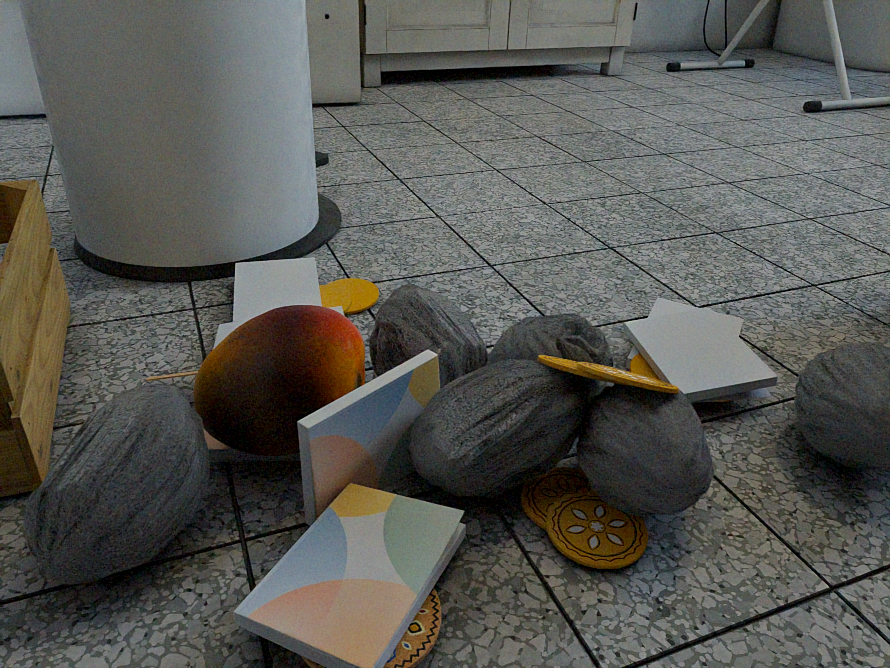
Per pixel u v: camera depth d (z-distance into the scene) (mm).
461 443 550
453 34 2012
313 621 451
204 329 825
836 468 647
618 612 503
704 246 1089
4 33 1514
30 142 1448
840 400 598
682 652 478
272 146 913
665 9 2701
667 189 1321
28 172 1287
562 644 480
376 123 1672
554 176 1366
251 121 876
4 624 479
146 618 487
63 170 917
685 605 510
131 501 472
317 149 1472
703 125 1759
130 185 867
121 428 495
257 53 849
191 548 542
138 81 804
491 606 504
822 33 2662
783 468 645
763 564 546
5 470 564
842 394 599
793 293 958
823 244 1111
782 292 959
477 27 2030
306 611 457
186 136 844
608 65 2279
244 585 513
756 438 681
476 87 2070
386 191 1260
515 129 1664
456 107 1841
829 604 516
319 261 996
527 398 548
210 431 569
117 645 468
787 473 639
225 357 561
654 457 514
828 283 993
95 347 784
